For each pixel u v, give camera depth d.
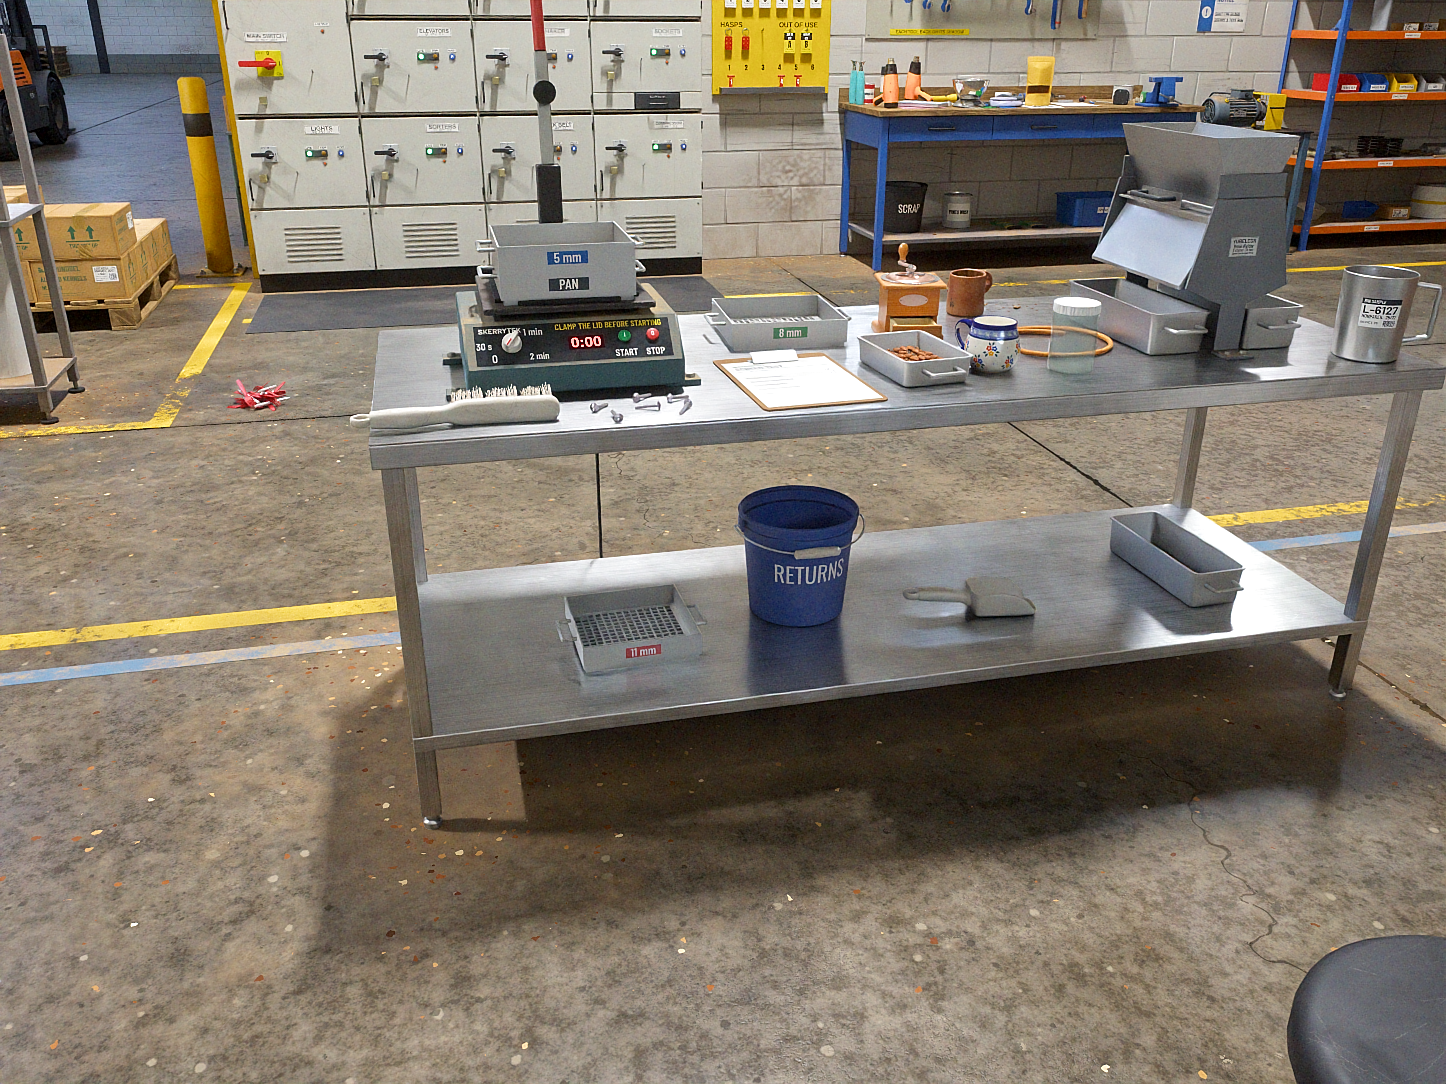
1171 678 2.726
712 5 6.749
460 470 3.942
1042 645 2.449
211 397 4.674
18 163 11.790
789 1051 1.740
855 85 6.969
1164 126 2.541
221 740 2.475
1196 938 1.957
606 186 6.585
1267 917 2.004
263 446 4.150
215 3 6.188
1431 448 4.189
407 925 1.976
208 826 2.214
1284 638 2.522
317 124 6.124
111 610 3.010
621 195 6.623
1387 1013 1.074
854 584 2.707
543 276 2.080
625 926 1.977
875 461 4.040
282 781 2.345
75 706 2.594
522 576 2.737
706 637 2.473
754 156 7.153
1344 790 2.334
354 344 5.430
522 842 2.176
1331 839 2.195
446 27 6.094
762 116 7.073
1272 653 2.835
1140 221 2.519
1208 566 2.713
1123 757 2.434
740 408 2.048
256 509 3.625
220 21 6.224
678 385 2.165
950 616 2.565
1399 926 1.985
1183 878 2.093
